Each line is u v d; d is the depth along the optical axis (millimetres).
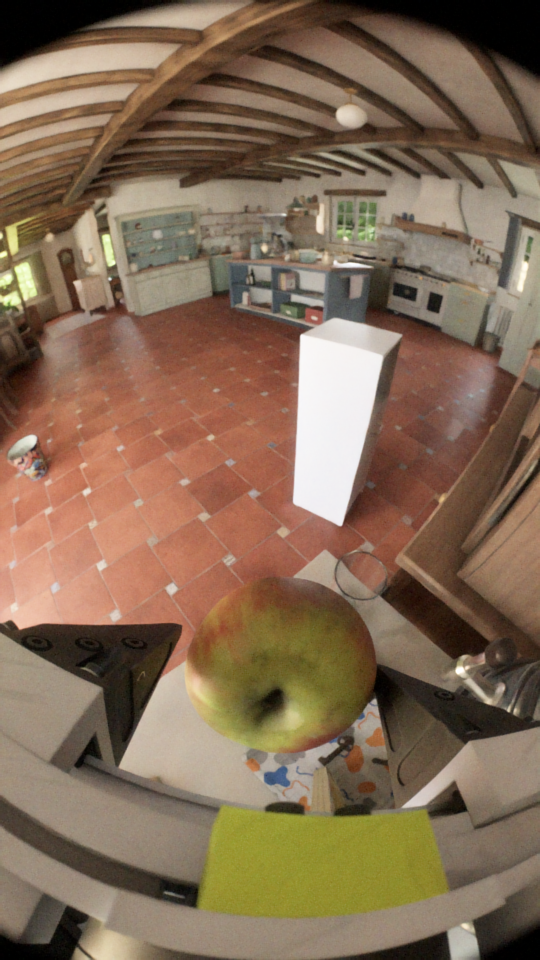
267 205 4886
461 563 444
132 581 1391
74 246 5647
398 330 3722
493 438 666
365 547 1471
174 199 3758
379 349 859
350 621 95
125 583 1384
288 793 264
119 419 2352
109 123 828
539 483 250
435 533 488
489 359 3258
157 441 2106
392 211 3348
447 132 873
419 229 2994
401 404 2336
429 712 63
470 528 489
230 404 2375
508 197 1771
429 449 1949
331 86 637
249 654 83
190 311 4630
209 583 1381
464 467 1825
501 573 350
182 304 5130
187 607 1303
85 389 2848
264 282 3565
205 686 84
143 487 1807
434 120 780
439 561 451
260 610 92
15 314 3302
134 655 69
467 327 3428
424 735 60
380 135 1307
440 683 341
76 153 1142
